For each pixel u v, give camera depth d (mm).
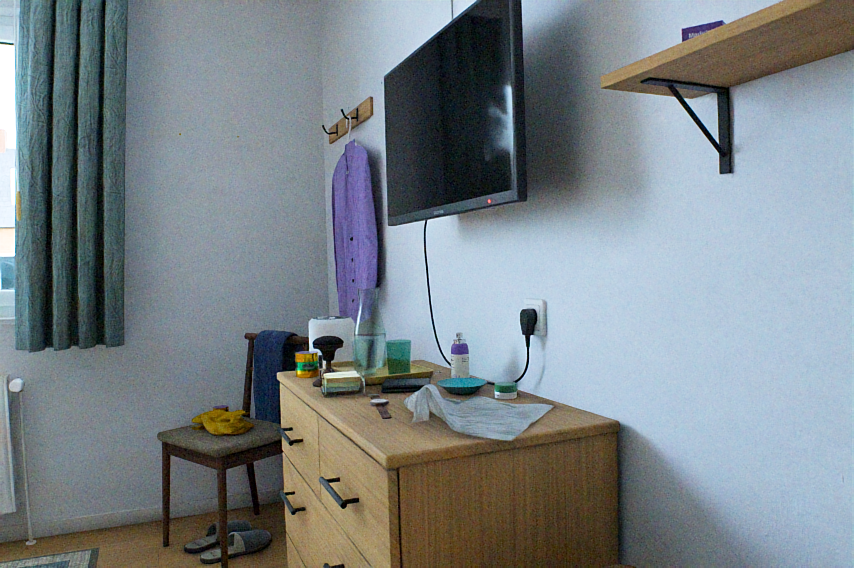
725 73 878
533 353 1486
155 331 2842
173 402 2875
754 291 931
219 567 2381
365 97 2526
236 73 2960
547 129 1400
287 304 3072
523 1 1464
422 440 1097
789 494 885
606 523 1192
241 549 2480
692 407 1048
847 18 670
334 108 2939
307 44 3088
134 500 2814
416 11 2033
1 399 2522
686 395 1060
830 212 817
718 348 995
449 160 1483
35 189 2463
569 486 1157
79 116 2525
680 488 1077
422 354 2091
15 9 2454
